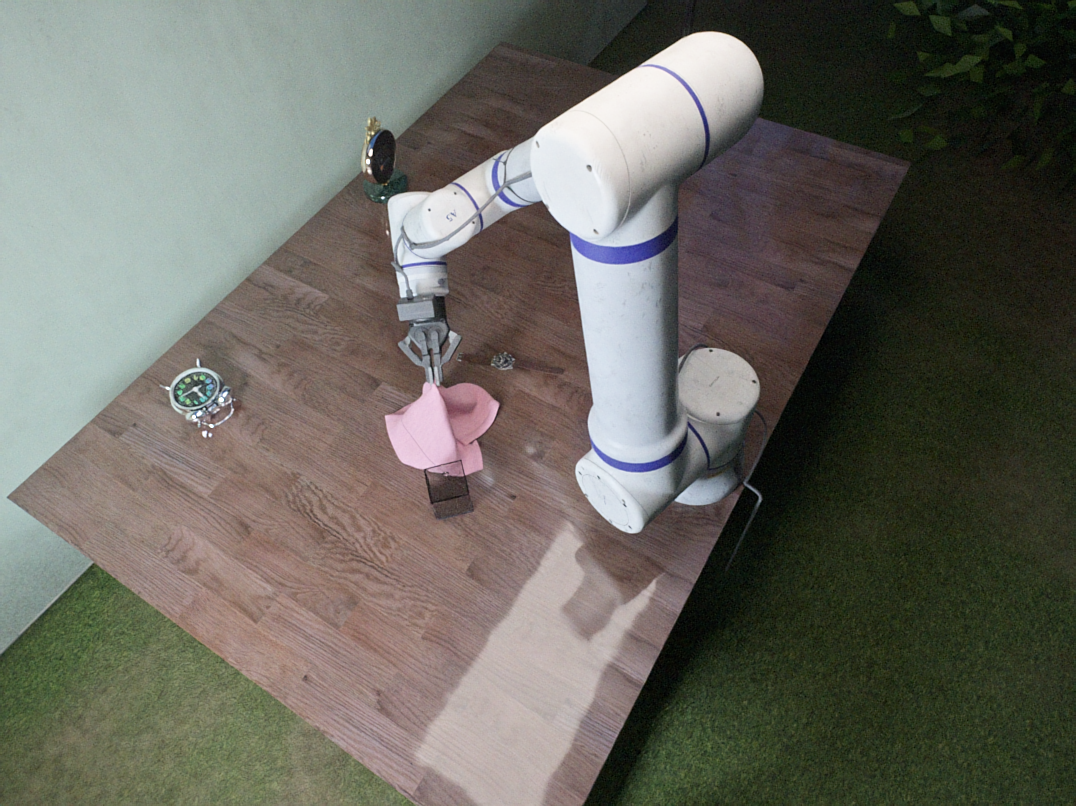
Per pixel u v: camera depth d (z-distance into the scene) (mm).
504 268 1822
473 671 1286
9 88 1479
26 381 1778
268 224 2213
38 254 1669
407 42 2384
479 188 1301
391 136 1931
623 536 1409
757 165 1978
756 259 1789
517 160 1182
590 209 774
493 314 1740
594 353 999
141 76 1692
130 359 2003
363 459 1538
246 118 1982
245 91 1943
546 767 1196
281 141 2118
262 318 1775
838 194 1898
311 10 2011
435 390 1437
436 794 1183
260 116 2018
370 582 1387
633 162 743
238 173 2038
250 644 1336
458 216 1251
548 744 1214
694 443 1221
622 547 1397
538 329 1707
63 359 1835
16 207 1586
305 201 2302
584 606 1338
